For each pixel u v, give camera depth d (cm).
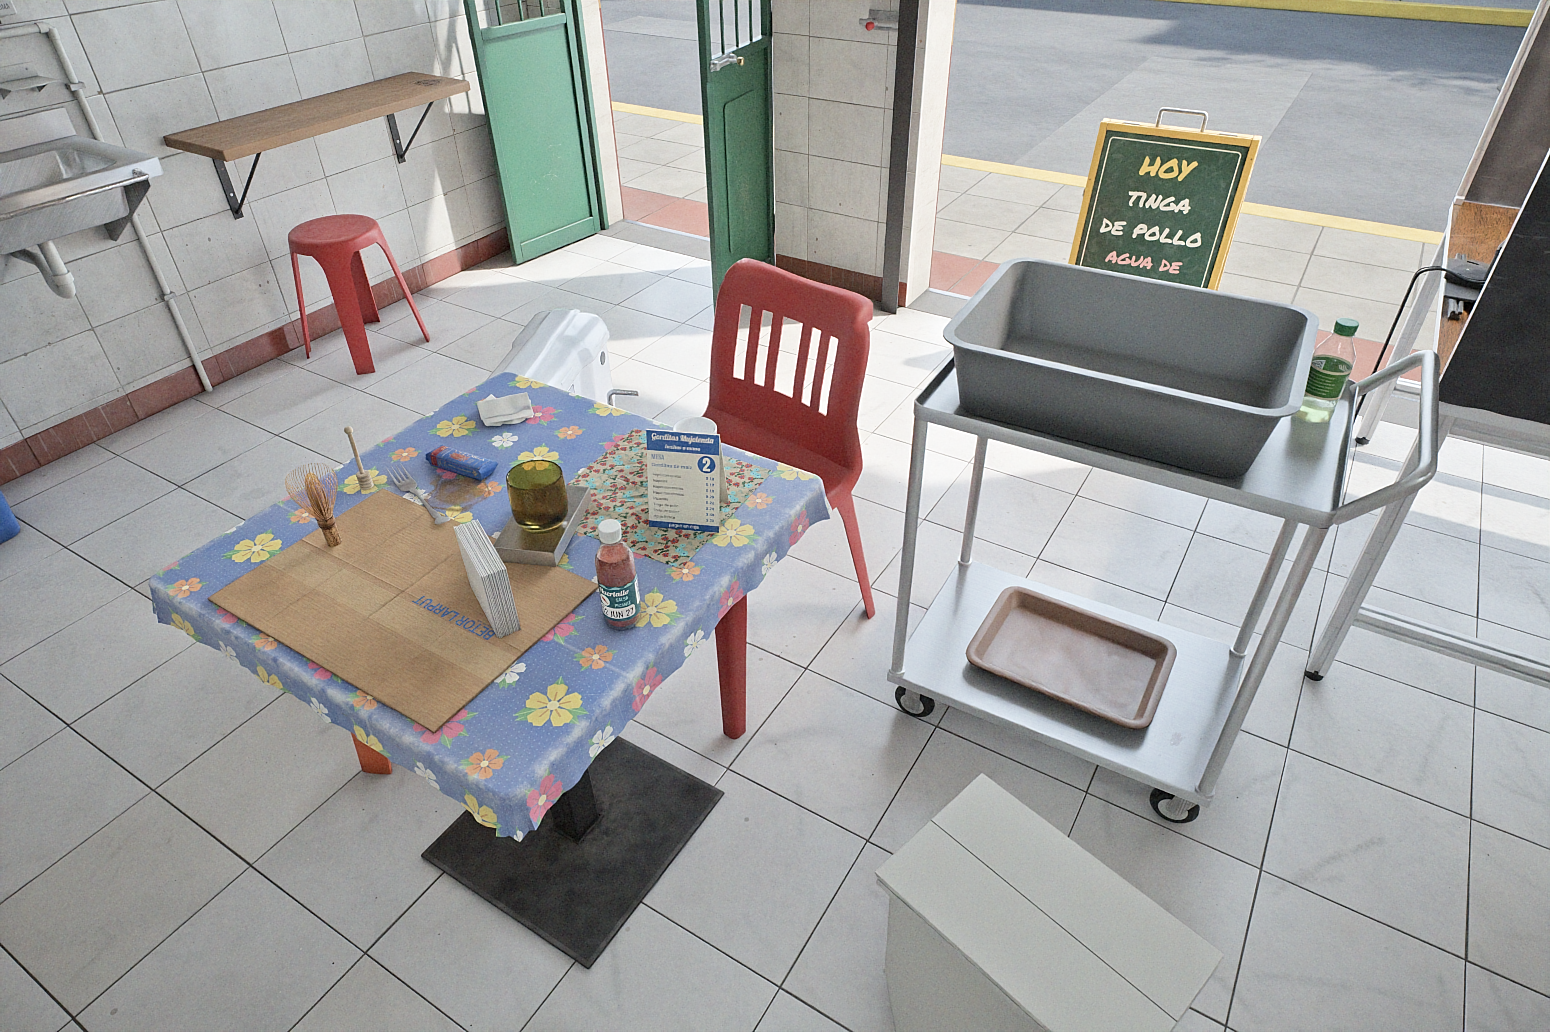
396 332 356.0
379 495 143.9
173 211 296.1
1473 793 186.8
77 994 159.0
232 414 309.6
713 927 166.7
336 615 122.7
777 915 168.3
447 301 377.5
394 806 187.7
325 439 296.7
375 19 333.4
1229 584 236.7
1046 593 212.9
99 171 239.7
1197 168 283.7
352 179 345.0
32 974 161.9
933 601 211.4
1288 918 166.7
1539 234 146.4
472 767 103.7
